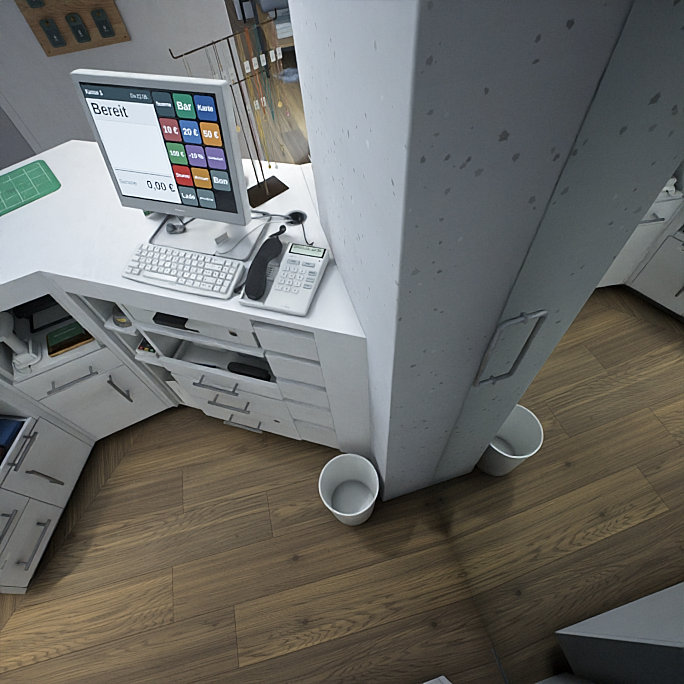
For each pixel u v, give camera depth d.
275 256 1.012
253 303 0.979
